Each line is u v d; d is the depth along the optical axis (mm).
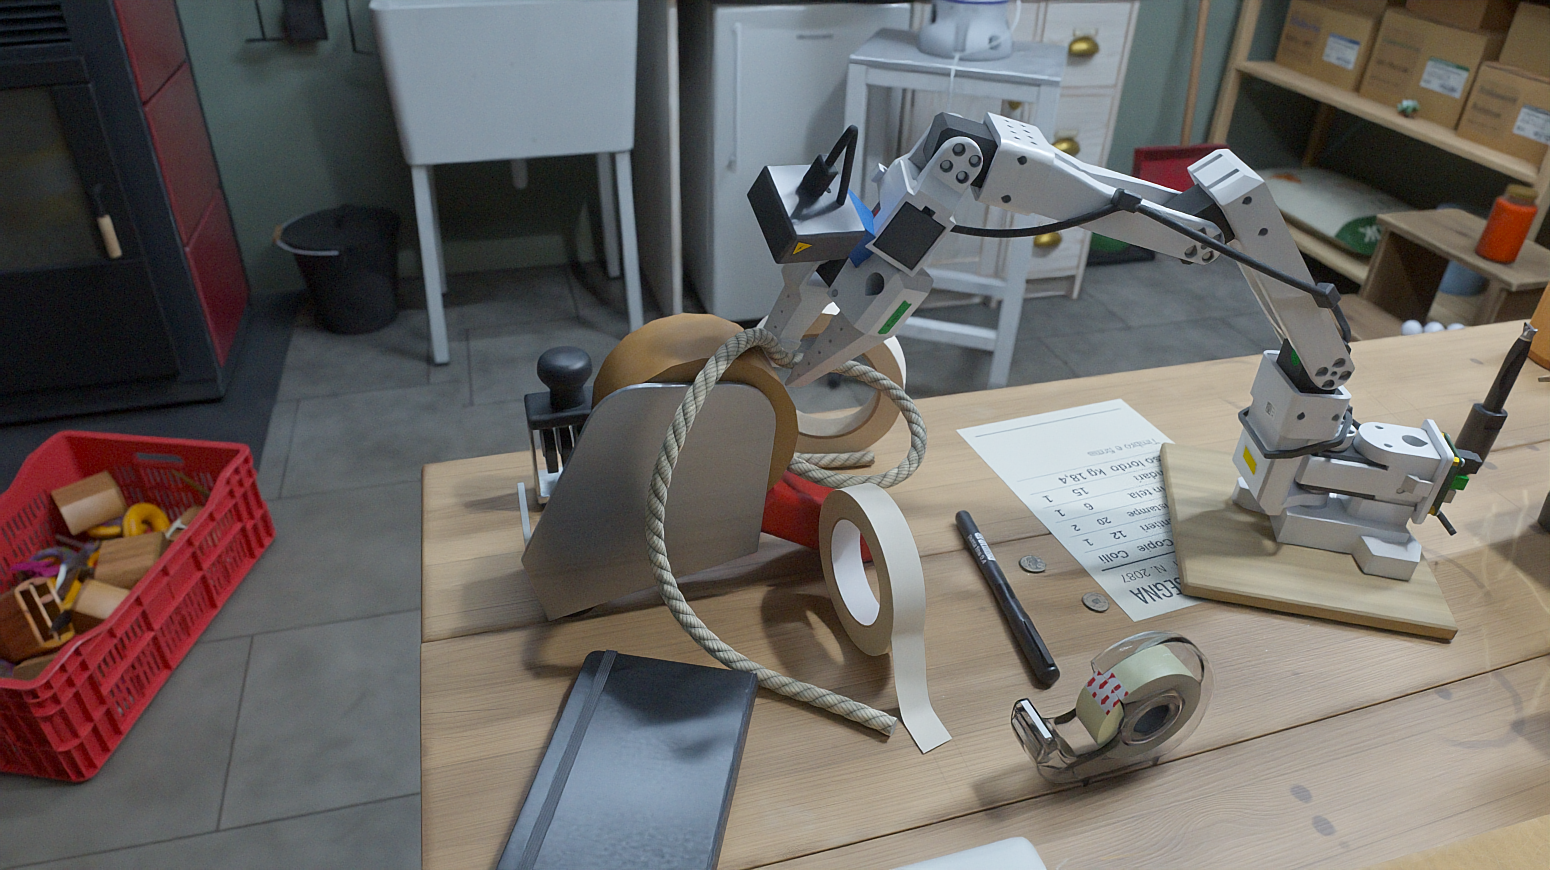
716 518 535
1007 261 2757
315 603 1742
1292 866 430
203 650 1636
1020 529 628
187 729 1497
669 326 513
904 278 505
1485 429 683
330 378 2394
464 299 2775
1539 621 566
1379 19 2785
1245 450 602
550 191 2869
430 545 598
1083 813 452
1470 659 539
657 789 440
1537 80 2535
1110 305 2868
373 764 1460
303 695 1565
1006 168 476
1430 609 557
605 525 516
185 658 1619
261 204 2657
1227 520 623
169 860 1310
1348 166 3378
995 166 476
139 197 1978
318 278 2464
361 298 2518
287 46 2467
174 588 1593
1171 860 432
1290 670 531
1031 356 2591
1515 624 564
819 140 2405
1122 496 660
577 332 2628
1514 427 751
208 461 1793
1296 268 498
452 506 631
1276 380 563
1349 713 505
